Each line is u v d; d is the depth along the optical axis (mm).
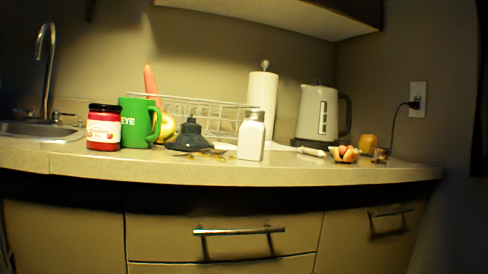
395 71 967
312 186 601
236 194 540
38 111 839
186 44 1050
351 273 675
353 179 592
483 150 560
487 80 543
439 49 778
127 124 537
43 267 399
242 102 1149
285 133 1211
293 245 596
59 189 416
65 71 883
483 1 518
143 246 479
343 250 654
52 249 409
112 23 936
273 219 573
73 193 427
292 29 1186
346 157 630
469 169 660
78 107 903
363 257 685
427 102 830
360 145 991
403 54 929
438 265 696
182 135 616
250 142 570
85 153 416
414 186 741
